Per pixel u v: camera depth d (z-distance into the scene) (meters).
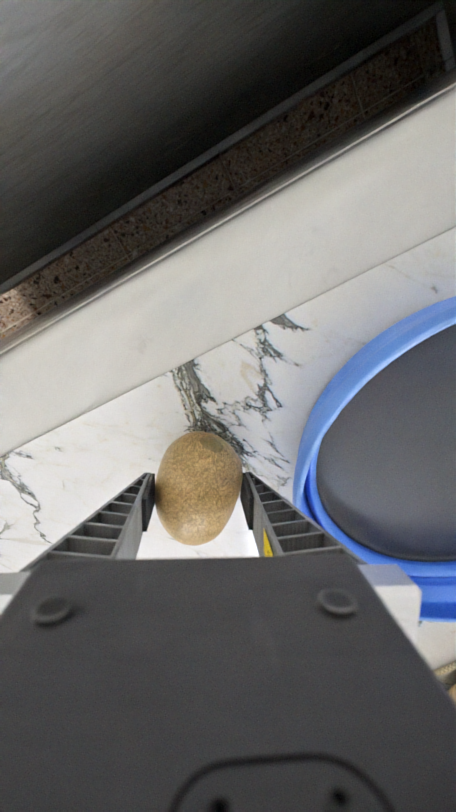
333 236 0.155
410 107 0.202
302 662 0.053
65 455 0.207
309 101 0.817
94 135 0.324
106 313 0.174
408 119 0.146
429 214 0.151
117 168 0.482
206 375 0.184
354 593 0.068
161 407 0.192
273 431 0.198
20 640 0.056
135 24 0.202
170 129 0.450
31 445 0.205
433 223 0.152
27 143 0.264
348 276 0.162
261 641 0.056
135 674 0.051
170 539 0.236
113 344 0.179
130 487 0.168
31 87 0.202
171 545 0.238
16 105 0.210
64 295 1.019
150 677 0.050
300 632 0.058
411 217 0.151
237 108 0.556
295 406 0.191
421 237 0.155
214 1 0.227
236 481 0.171
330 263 0.160
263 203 0.161
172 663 0.052
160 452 0.205
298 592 0.068
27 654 0.054
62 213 0.549
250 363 0.180
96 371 0.185
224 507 0.166
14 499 0.223
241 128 0.762
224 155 0.865
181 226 0.935
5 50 0.164
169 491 0.164
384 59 0.782
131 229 0.941
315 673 0.051
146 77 0.273
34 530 0.234
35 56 0.179
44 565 0.075
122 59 0.229
